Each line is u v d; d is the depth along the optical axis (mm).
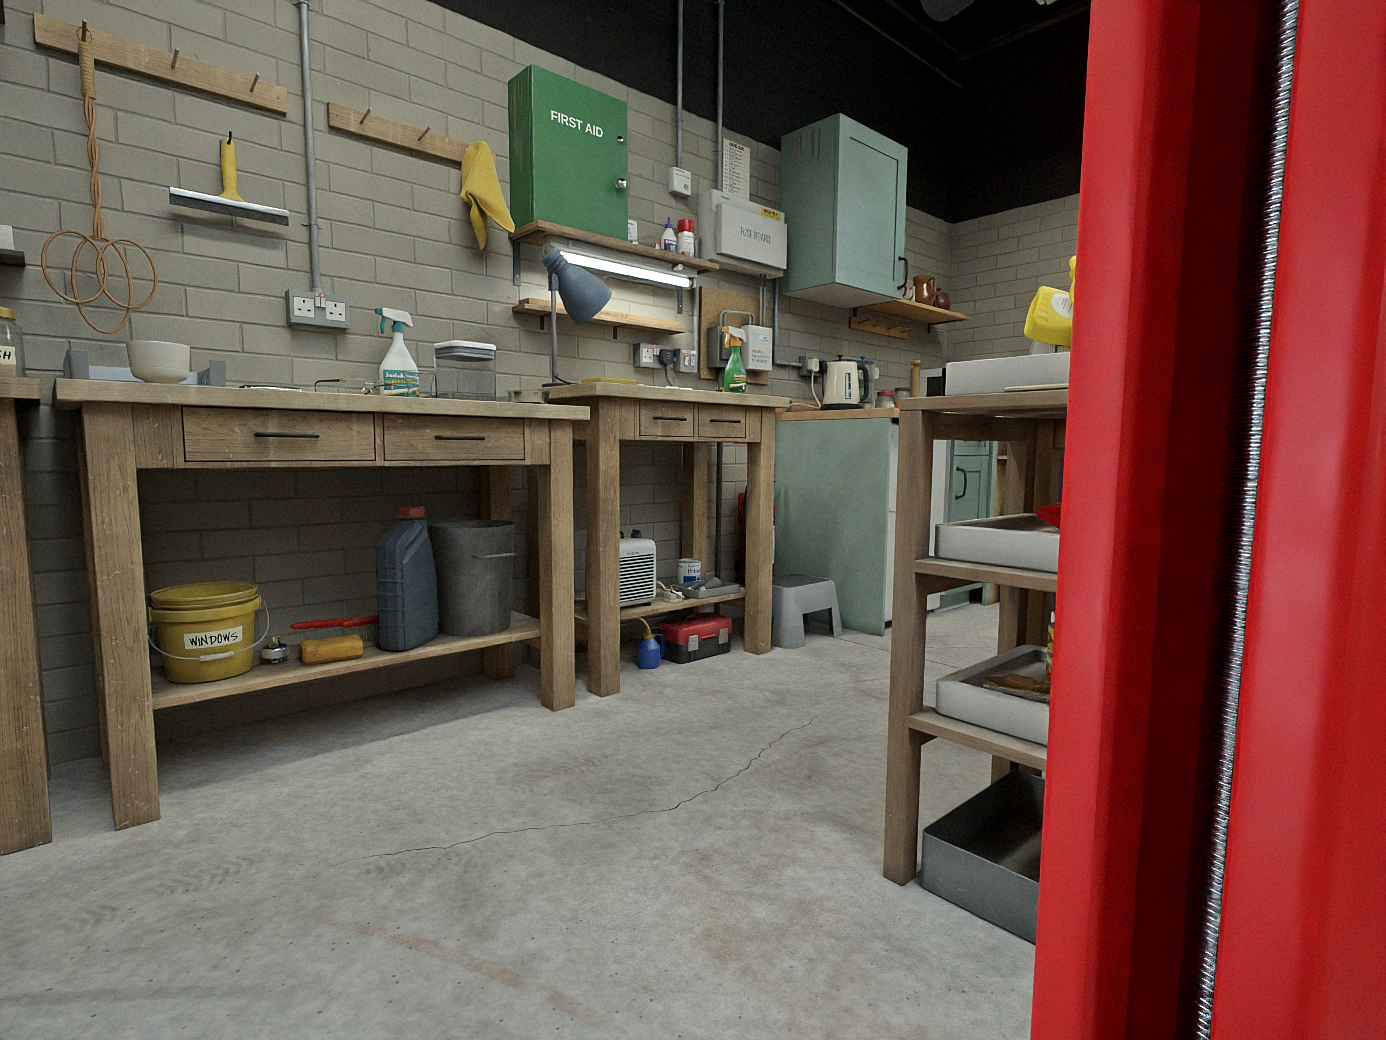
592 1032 911
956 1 298
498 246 2286
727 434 2400
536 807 1481
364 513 2077
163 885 1209
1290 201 134
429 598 1898
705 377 2899
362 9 1969
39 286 1582
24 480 1515
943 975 1015
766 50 3007
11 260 1505
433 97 2114
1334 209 127
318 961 1033
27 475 1593
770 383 3186
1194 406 195
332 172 1951
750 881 1232
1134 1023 210
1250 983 144
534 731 1878
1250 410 162
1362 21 123
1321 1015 136
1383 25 120
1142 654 172
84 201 1620
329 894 1188
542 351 2420
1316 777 133
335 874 1244
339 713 1995
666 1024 925
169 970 1014
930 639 2822
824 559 3045
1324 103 128
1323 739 132
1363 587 128
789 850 1329
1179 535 198
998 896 1113
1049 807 186
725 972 1018
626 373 2658
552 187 2231
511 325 2337
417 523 1857
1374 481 126
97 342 1654
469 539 1932
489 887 1210
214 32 1754
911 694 1188
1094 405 170
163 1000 959
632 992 979
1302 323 132
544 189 2213
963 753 1760
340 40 1939
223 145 1748
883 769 1669
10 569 1269
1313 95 129
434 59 2108
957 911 1156
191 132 1739
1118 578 168
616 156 2378
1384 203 122
